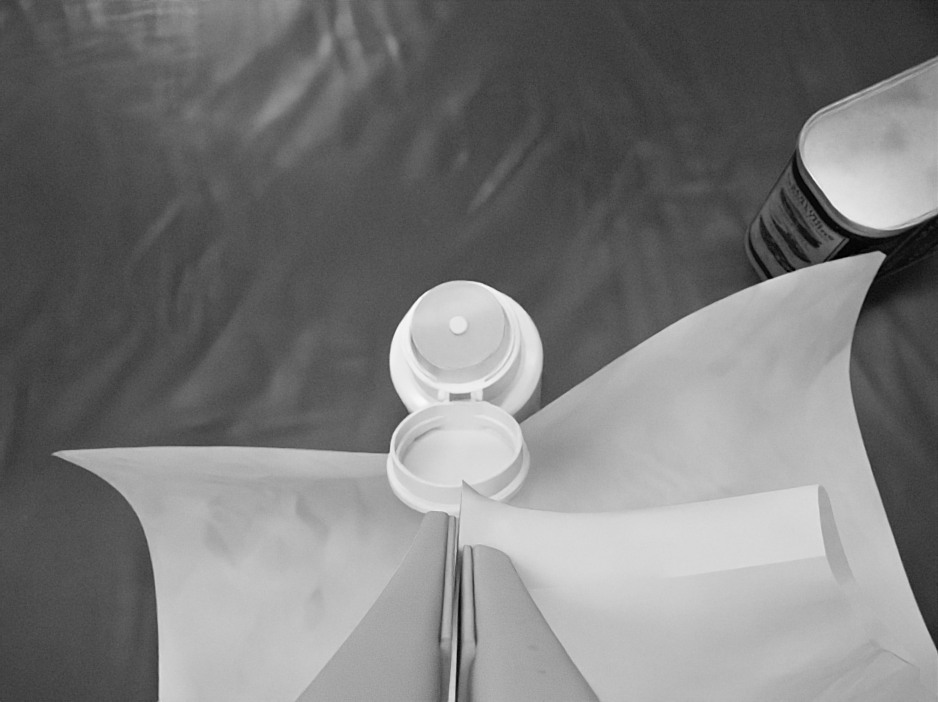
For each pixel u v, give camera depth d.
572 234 0.366
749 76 0.389
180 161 0.396
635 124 0.384
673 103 0.386
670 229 0.363
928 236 0.304
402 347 0.250
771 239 0.325
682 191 0.370
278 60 0.413
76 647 0.319
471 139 0.388
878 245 0.282
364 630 0.071
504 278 0.361
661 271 0.356
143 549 0.330
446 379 0.250
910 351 0.336
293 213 0.381
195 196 0.388
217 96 0.408
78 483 0.342
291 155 0.392
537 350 0.267
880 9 0.397
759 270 0.347
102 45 0.425
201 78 0.413
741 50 0.394
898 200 0.273
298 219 0.379
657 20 0.404
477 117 0.392
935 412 0.326
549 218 0.370
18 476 0.345
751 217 0.362
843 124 0.284
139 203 0.389
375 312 0.360
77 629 0.321
